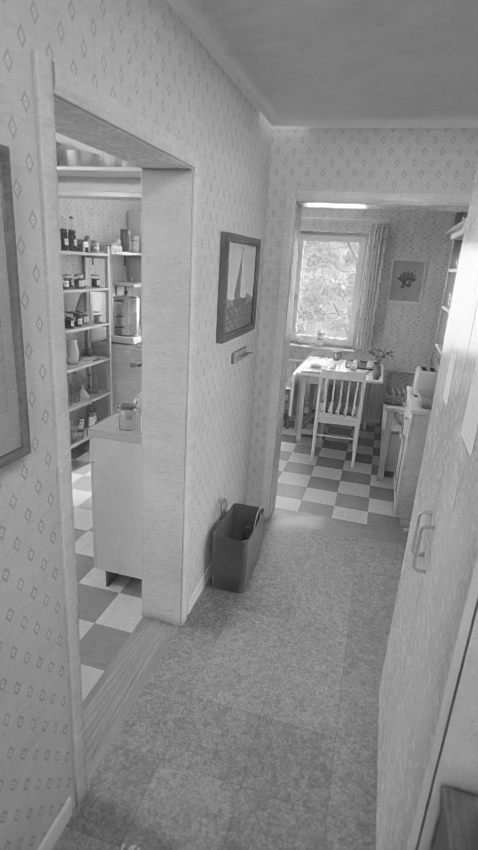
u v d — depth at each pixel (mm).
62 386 1240
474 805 912
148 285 2026
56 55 1073
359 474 4447
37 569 1268
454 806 909
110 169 2911
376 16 1616
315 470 4475
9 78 958
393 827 1256
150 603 2497
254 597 2735
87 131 1368
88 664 2224
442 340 3795
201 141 1896
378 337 5692
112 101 1275
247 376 3110
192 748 1873
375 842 1603
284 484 4154
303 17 1652
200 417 2342
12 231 985
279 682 2191
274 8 1605
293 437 5290
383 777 1570
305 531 3443
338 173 2823
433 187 2716
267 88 2348
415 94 2308
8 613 1181
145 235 1971
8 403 1057
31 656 1296
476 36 1710
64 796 1576
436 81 2135
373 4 1544
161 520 2336
